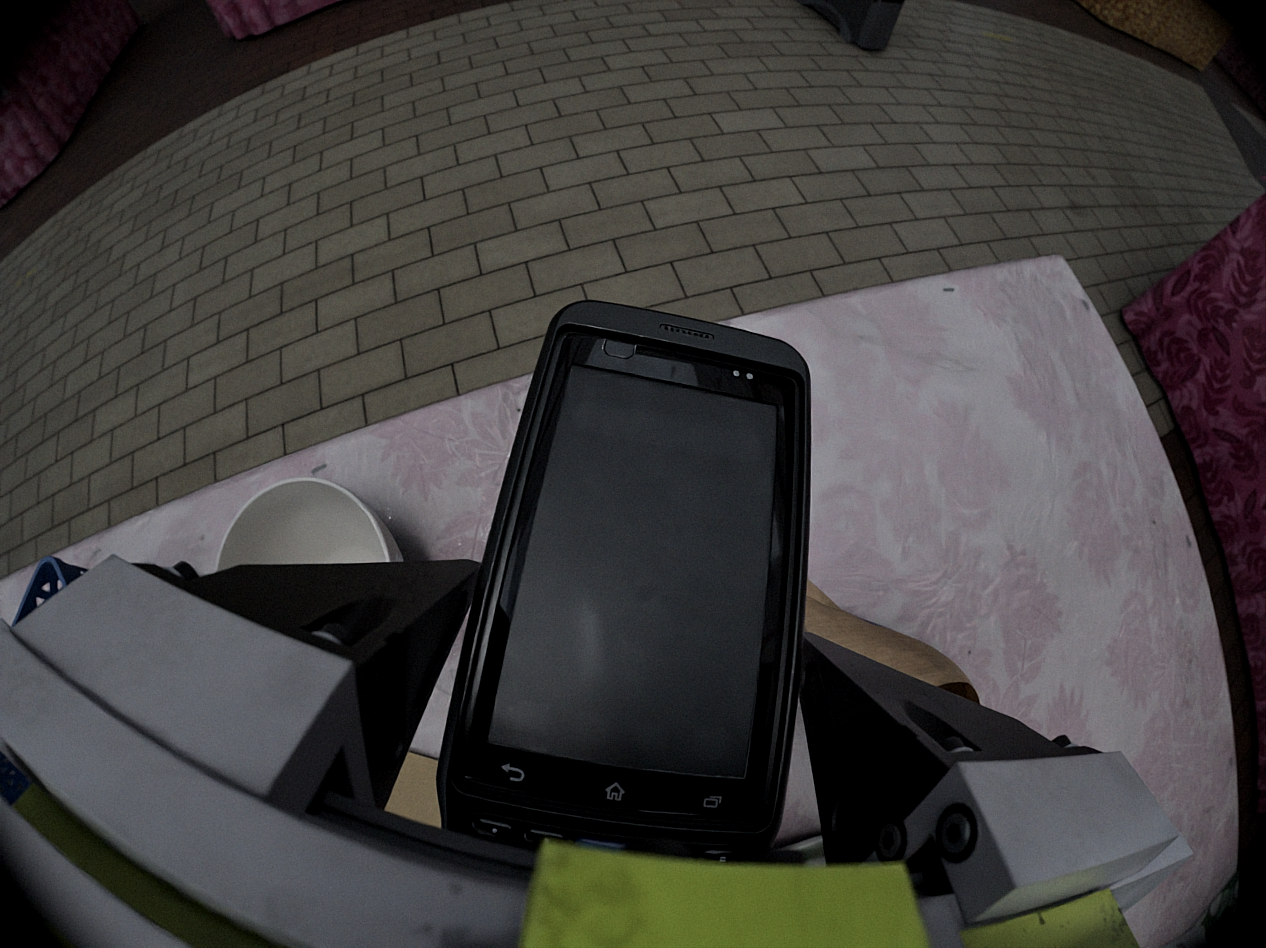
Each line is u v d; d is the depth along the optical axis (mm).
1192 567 316
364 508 242
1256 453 912
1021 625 305
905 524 325
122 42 2034
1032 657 297
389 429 337
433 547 315
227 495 320
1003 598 310
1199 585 310
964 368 363
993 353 369
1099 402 361
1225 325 936
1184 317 1090
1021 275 398
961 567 317
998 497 333
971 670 296
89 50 1690
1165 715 276
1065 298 394
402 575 90
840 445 341
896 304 378
